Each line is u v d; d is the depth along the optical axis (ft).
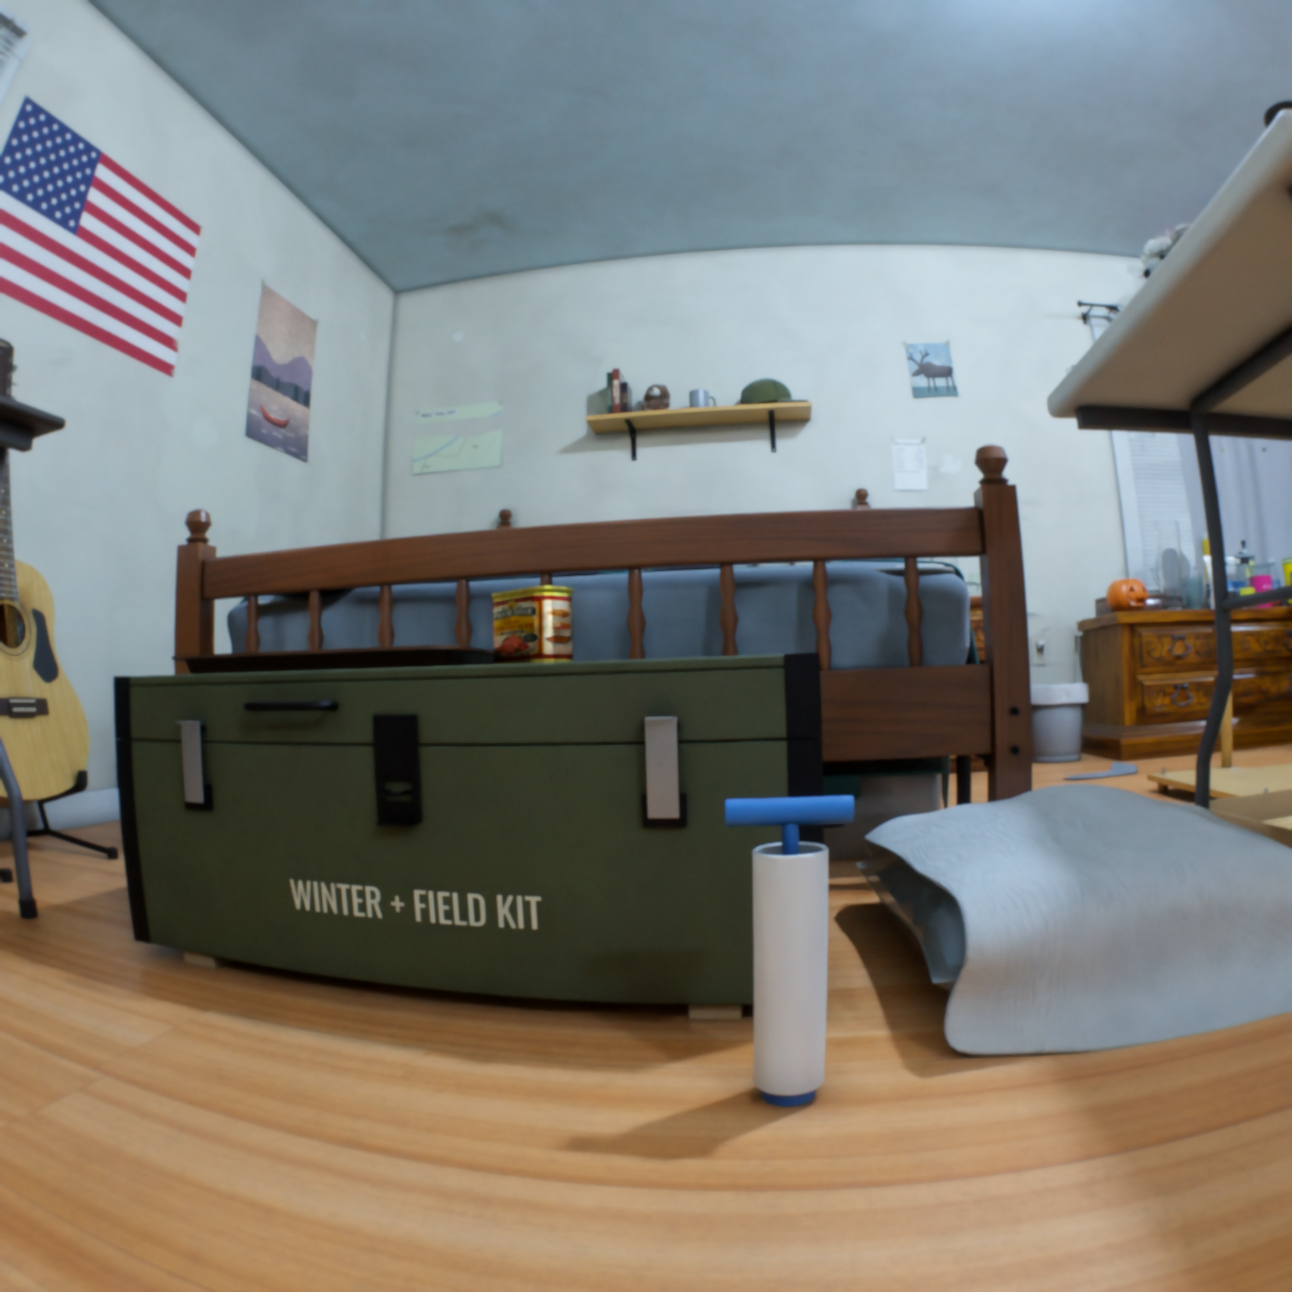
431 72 6.843
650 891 2.446
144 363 6.440
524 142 8.331
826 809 1.875
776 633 4.398
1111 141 7.530
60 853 4.446
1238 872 2.013
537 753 2.516
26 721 4.129
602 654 4.488
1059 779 7.596
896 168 8.882
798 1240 1.237
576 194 9.593
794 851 1.894
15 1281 0.754
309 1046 2.117
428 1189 1.420
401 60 6.567
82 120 4.879
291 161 8.006
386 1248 1.184
